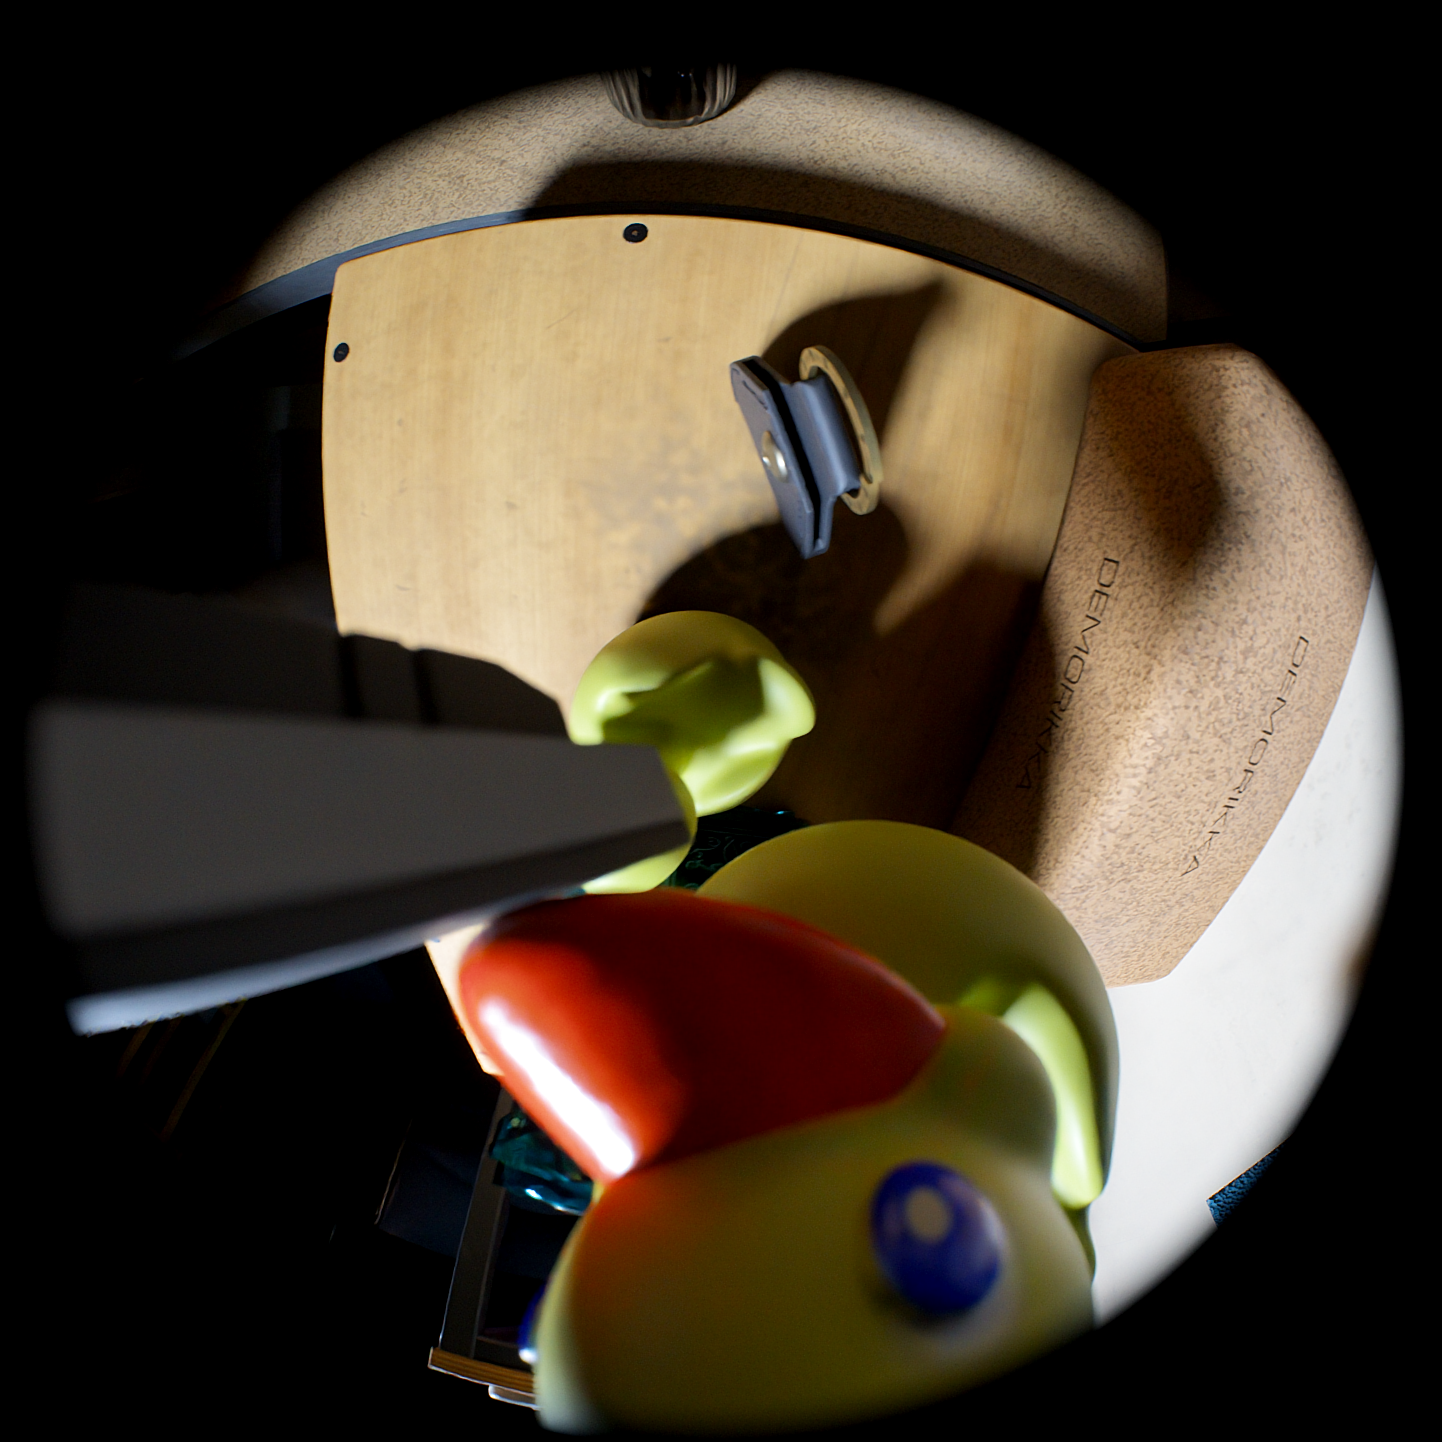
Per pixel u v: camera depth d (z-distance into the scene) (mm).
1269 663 86
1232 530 73
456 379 123
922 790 196
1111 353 107
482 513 145
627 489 143
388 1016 1425
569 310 114
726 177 144
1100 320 162
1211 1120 145
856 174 139
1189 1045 184
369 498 140
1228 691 91
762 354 122
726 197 151
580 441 135
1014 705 160
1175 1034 197
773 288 111
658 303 114
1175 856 119
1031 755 148
